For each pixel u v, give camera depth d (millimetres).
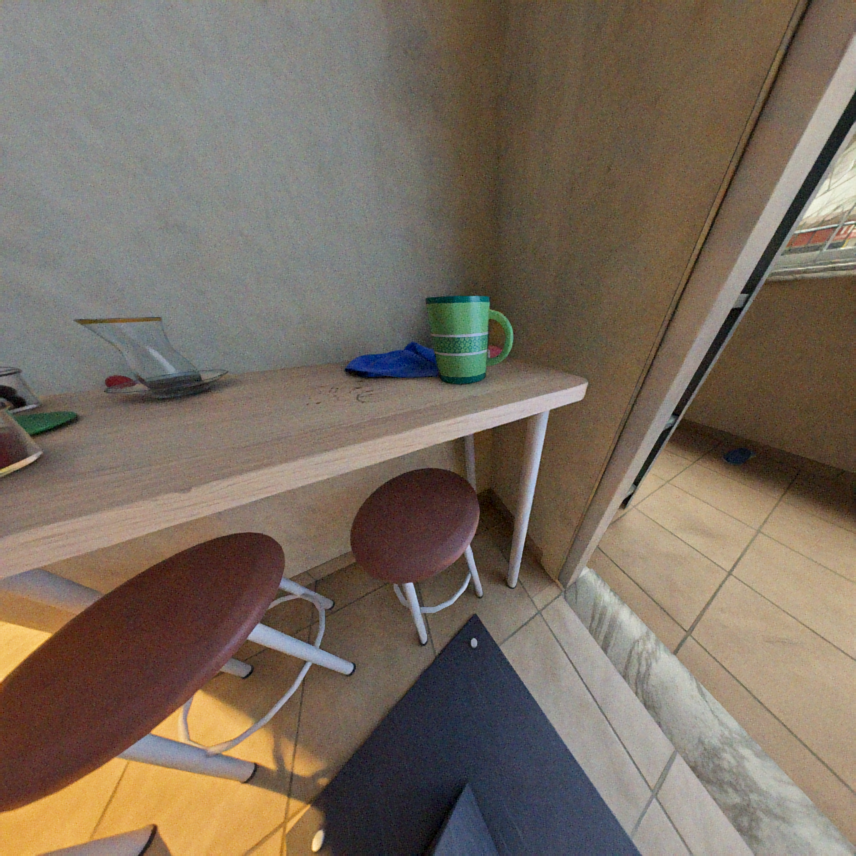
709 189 215
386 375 334
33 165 241
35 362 298
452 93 367
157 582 351
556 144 330
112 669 265
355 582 737
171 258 311
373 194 378
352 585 730
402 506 474
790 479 1108
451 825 212
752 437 1292
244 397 276
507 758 437
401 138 364
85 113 241
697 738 455
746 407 1280
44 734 225
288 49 280
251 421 214
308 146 323
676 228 242
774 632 601
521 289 480
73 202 260
